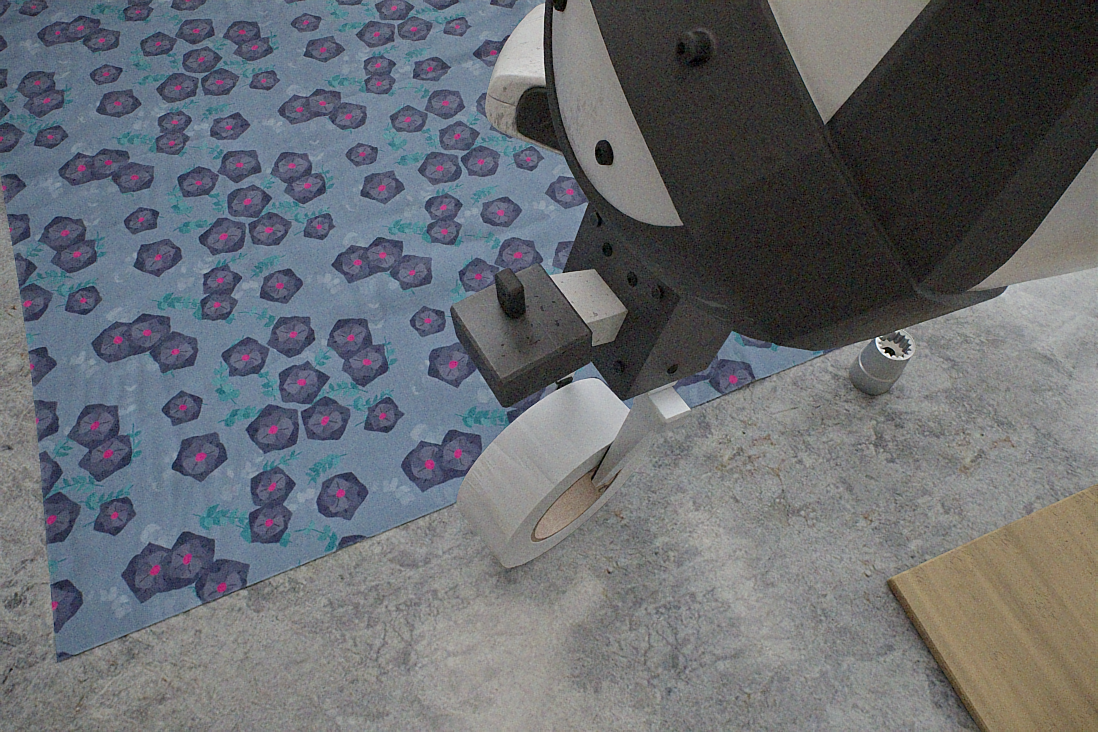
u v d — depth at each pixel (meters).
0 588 0.471
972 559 0.460
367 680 0.441
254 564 0.474
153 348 0.552
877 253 0.095
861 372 0.512
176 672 0.446
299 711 0.434
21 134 0.657
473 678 0.441
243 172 0.632
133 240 0.600
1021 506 0.484
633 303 0.303
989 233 0.096
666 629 0.452
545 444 0.389
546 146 0.257
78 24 0.726
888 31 0.083
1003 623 0.442
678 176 0.099
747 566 0.469
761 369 0.533
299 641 0.453
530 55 0.250
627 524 0.483
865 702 0.431
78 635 0.456
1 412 0.530
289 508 0.491
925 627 0.442
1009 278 0.126
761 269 0.101
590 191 0.129
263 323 0.560
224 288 0.576
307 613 0.460
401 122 0.657
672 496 0.491
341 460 0.507
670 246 0.116
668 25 0.095
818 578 0.465
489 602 0.461
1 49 0.710
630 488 0.494
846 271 0.098
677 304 0.284
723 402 0.523
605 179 0.122
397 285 0.575
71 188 0.627
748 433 0.512
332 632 0.455
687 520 0.484
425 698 0.436
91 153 0.645
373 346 0.549
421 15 0.725
